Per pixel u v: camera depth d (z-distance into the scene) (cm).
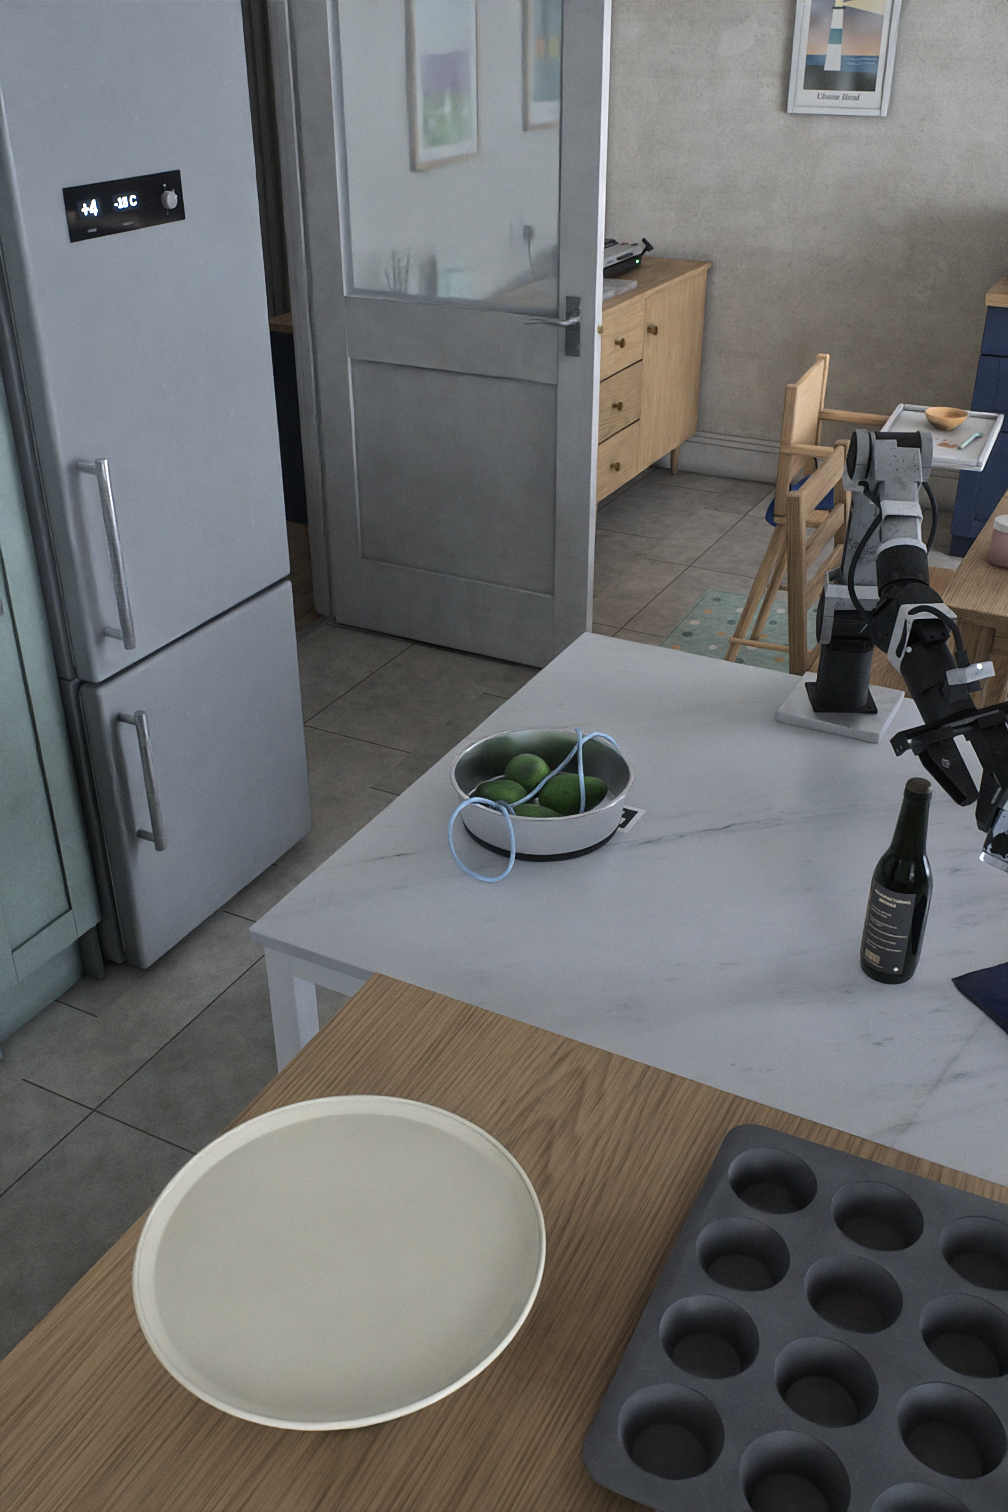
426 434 389.1
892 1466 87.7
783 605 447.0
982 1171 120.5
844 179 494.2
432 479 394.9
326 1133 102.8
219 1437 93.0
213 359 251.0
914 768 182.5
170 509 249.9
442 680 399.7
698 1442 92.5
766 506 532.5
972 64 459.6
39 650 239.7
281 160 375.9
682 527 512.0
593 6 314.9
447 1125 103.2
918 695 152.2
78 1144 239.8
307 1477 90.5
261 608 282.1
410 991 134.2
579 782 167.4
